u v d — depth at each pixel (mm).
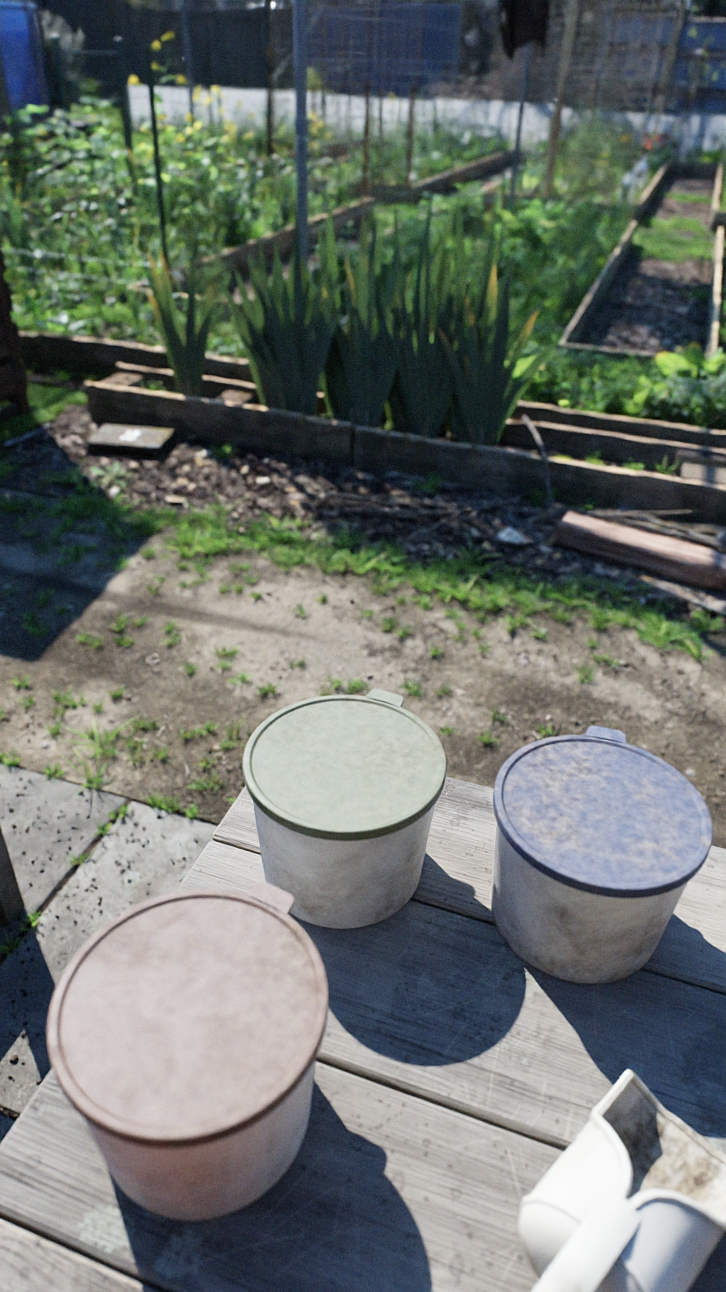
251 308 3345
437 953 650
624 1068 580
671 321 5432
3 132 7704
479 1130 544
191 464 3335
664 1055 589
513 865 607
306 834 593
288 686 2212
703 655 2362
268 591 2581
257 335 3389
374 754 655
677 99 14496
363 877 626
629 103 14106
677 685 2259
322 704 703
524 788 629
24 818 1798
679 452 3137
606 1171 453
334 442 3368
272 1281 474
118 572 2649
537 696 2208
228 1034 465
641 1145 535
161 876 1685
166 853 1733
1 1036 1403
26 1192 507
